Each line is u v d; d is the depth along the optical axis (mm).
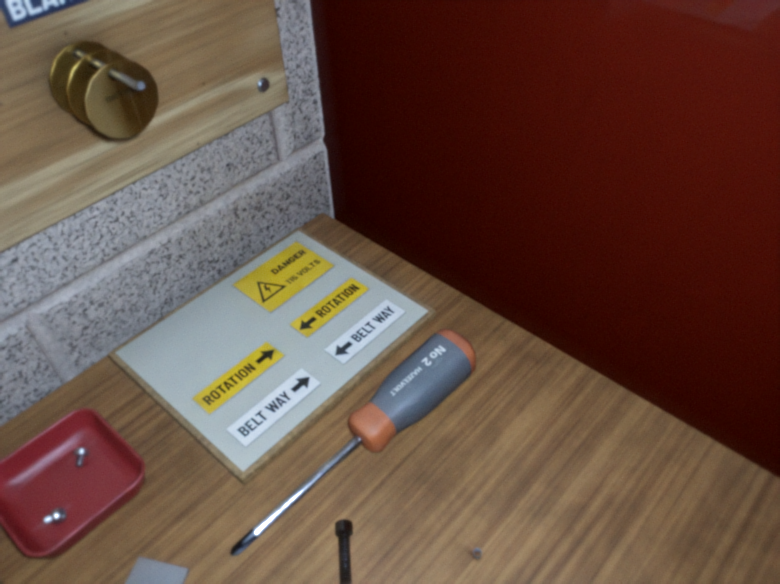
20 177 335
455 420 398
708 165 561
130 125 322
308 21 449
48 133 336
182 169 428
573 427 393
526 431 392
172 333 444
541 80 627
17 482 372
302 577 335
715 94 524
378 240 971
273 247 503
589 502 359
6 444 394
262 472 377
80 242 396
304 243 505
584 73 592
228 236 488
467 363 394
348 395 413
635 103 575
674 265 641
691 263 627
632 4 529
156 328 447
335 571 337
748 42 487
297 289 470
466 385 416
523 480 369
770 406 657
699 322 659
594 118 611
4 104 313
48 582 336
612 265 694
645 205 626
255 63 413
